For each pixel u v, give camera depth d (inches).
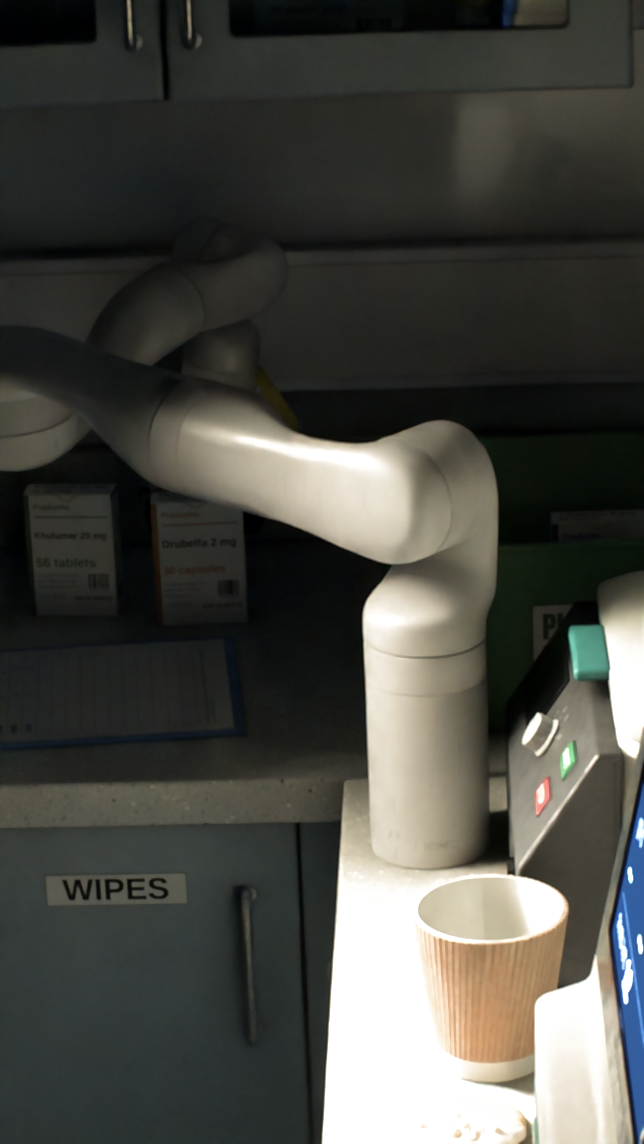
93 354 95.24
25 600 113.24
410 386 115.13
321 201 114.18
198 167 113.87
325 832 98.24
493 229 114.35
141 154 113.75
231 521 108.83
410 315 114.11
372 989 82.98
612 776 79.69
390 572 89.97
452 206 114.09
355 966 84.32
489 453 107.77
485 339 114.34
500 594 97.61
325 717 101.45
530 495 108.26
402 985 83.13
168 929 99.61
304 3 103.04
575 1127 58.66
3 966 100.28
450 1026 77.43
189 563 109.31
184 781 96.95
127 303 101.93
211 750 99.18
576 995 63.67
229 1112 101.92
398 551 86.25
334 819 97.18
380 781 89.89
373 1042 80.12
